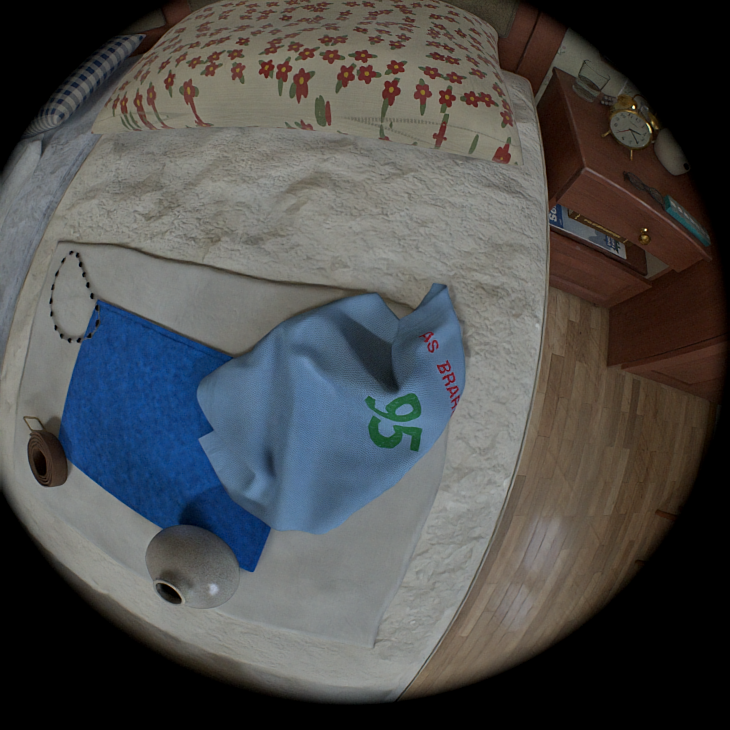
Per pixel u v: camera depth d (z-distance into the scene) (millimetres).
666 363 631
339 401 367
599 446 848
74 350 389
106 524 333
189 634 299
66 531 328
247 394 354
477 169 450
